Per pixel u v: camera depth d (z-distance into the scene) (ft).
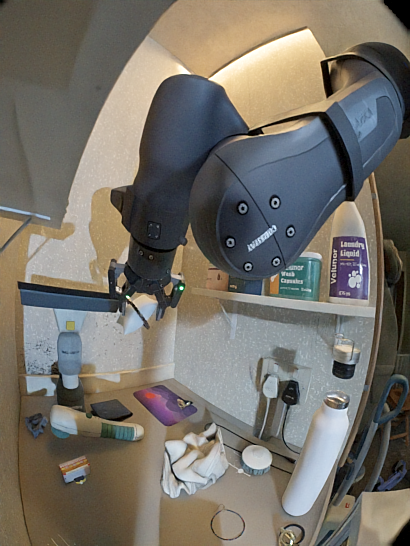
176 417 1.705
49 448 0.815
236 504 0.755
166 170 0.579
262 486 0.878
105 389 1.879
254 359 1.755
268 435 1.488
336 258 1.011
